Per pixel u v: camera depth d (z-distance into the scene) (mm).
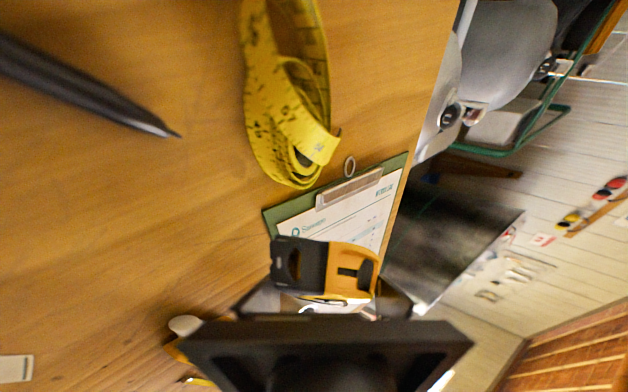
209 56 79
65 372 126
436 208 1121
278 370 67
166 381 199
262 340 54
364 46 114
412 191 1173
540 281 1953
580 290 1827
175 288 137
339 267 113
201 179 105
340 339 56
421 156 688
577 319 2070
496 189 1552
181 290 141
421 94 166
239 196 124
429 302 1413
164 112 81
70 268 95
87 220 88
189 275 138
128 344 143
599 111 1057
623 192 1225
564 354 1977
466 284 2448
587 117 1090
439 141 728
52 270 91
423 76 155
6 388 111
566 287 1871
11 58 52
